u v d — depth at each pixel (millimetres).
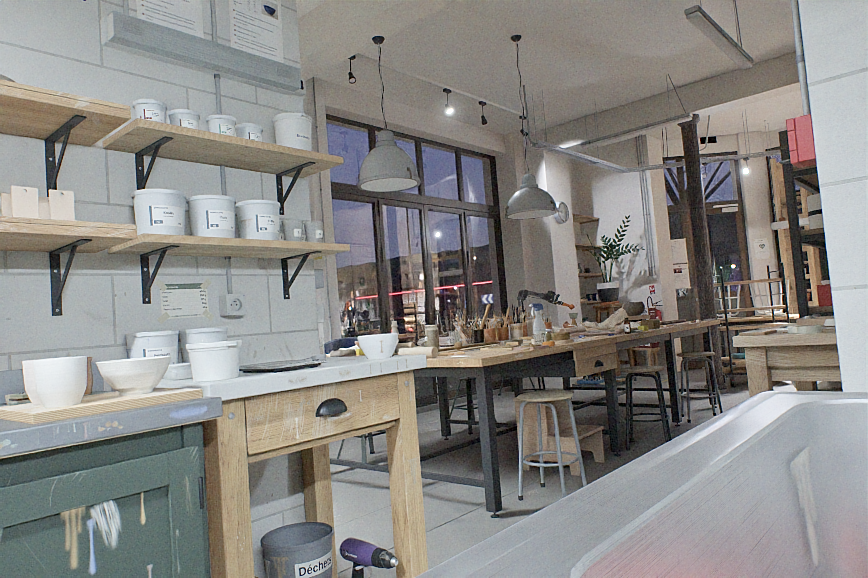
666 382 7572
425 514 3145
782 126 8760
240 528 1366
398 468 1776
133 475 1095
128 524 1088
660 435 4578
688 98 6755
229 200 1776
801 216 8516
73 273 1631
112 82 1755
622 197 8846
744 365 7714
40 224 1337
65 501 1012
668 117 6905
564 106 7163
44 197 1491
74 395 1099
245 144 1789
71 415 1054
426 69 5801
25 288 1545
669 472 359
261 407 1434
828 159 1161
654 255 8541
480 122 7509
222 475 1346
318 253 2062
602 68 6113
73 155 1659
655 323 4660
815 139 1175
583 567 242
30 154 1582
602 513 297
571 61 5880
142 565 1099
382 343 1774
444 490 3559
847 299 1144
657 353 8527
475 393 7407
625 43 5571
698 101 6684
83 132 1574
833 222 1157
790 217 2977
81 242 1461
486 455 3016
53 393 1077
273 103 2164
